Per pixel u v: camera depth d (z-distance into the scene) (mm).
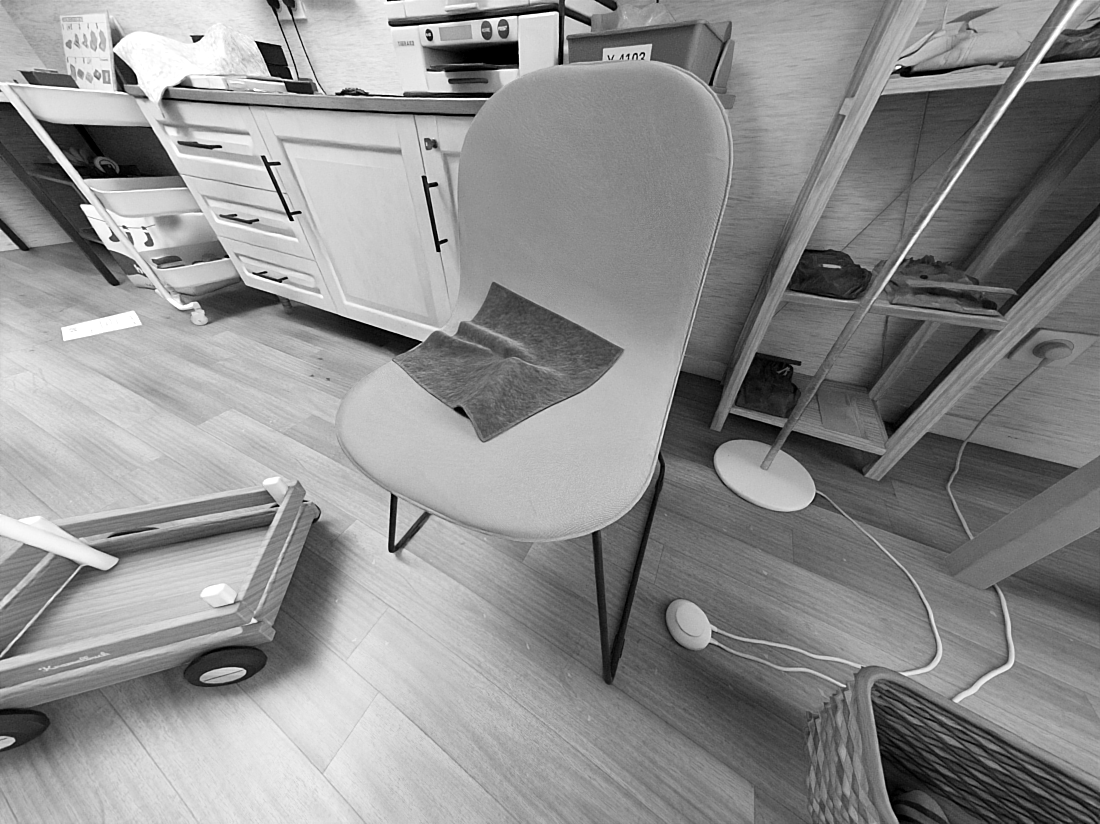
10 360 1419
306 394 1254
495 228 616
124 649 545
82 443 1080
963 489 941
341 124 916
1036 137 761
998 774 472
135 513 693
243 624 575
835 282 797
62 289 1939
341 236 1150
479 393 470
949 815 524
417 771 547
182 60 1175
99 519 685
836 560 790
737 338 1210
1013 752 446
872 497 917
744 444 1026
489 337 614
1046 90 732
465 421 473
